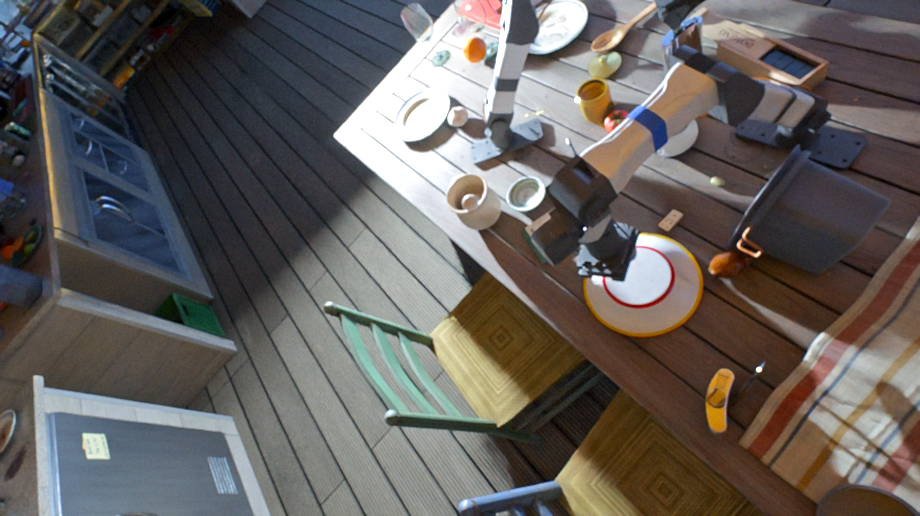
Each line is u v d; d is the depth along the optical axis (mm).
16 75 3763
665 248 915
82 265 2302
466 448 1720
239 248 2936
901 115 841
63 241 2193
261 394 2324
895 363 706
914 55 871
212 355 2458
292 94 3427
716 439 772
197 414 2180
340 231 2549
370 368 1065
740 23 1074
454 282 2051
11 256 2183
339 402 2078
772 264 840
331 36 3512
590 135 1142
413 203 1332
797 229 712
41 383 1666
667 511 1005
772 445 732
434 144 1393
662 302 863
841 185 682
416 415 979
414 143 1439
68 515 1380
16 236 2276
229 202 3221
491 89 1096
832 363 729
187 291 2715
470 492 1648
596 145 661
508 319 1369
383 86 1641
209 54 4526
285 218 2839
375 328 1229
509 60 992
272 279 2655
